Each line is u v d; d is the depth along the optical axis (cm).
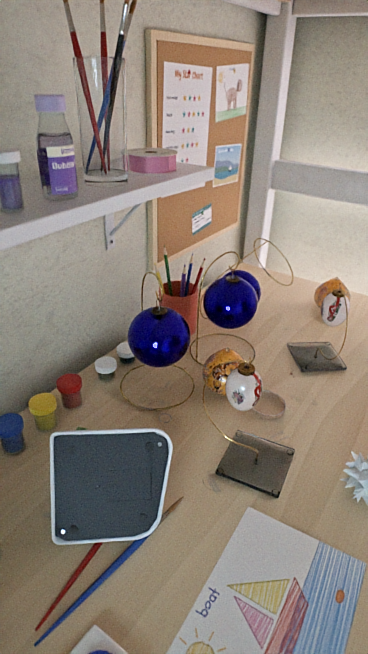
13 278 64.2
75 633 41.2
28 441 63.0
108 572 45.9
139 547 49.2
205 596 44.5
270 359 82.4
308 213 122.1
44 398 63.9
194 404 70.8
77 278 75.7
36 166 61.4
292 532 51.1
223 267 124.2
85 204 49.1
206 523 52.1
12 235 42.1
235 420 67.8
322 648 40.3
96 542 48.5
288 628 41.9
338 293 71.0
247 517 52.8
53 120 61.3
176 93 79.9
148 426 66.2
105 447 48.8
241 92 99.3
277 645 40.5
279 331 91.3
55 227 46.3
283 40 97.4
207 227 105.9
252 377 52.5
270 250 133.9
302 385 75.7
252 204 119.5
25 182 58.3
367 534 51.0
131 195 55.1
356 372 79.3
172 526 51.6
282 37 97.3
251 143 114.9
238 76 96.0
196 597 44.5
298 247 128.2
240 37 94.7
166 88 77.1
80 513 48.3
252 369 52.6
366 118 103.7
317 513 53.5
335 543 50.0
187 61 79.7
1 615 42.4
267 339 88.5
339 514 53.4
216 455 61.5
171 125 81.7
